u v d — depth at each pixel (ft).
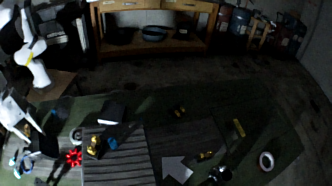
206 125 2.198
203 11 5.107
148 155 1.407
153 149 1.895
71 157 1.653
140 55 6.697
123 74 5.694
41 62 2.546
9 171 1.207
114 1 4.193
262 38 7.493
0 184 0.959
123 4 4.352
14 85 4.880
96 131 1.554
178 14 6.874
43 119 2.027
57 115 2.048
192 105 2.474
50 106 2.235
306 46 7.594
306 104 5.106
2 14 0.818
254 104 2.557
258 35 7.333
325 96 5.860
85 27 4.605
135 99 2.498
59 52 4.976
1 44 0.679
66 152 1.711
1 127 1.549
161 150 1.890
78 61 5.539
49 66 5.927
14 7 0.862
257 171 1.598
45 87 2.837
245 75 6.250
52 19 4.070
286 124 2.188
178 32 6.375
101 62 5.930
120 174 1.240
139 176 1.246
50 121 2.024
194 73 6.002
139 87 5.245
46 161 1.543
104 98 2.468
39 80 2.663
